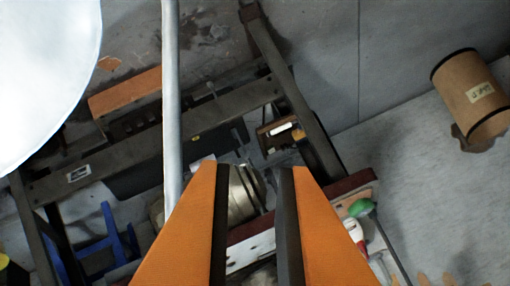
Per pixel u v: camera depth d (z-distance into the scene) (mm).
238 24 2463
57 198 2207
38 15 372
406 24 2929
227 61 2624
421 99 3569
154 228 2018
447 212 3322
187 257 90
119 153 2238
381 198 3387
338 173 2132
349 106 3345
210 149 3126
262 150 2468
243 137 3160
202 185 108
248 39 2483
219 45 2504
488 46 3432
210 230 96
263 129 2366
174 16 295
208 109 2265
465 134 3282
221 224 101
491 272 3182
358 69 3101
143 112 2420
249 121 3066
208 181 110
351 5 2648
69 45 372
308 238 96
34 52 389
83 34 360
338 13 2658
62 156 2468
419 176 3409
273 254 2115
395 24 2893
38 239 2152
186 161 3126
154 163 3023
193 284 84
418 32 3027
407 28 2960
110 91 2452
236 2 2356
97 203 3113
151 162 3005
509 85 3546
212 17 2370
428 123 3513
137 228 3462
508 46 3523
